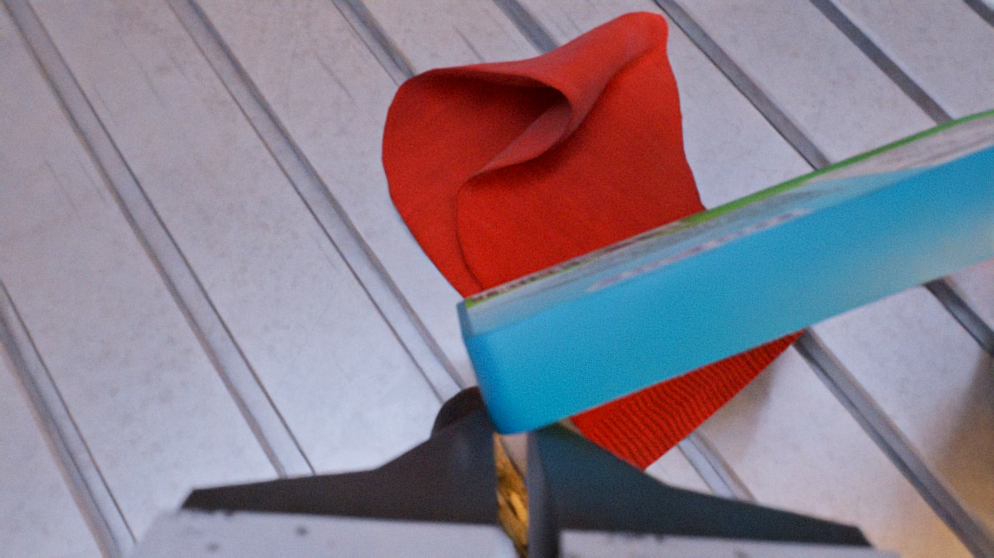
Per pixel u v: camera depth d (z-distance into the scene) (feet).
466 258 0.908
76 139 0.963
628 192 0.943
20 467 0.817
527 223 0.927
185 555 0.251
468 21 1.052
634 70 1.012
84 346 0.867
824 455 0.853
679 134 0.985
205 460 0.826
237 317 0.886
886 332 0.909
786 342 0.890
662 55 1.029
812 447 0.855
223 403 0.850
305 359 0.871
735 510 0.312
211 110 0.986
